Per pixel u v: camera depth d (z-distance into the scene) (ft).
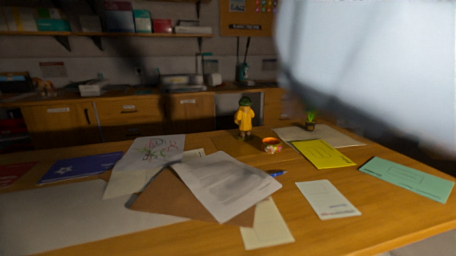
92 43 6.870
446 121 0.323
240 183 1.914
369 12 0.412
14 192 1.841
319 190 1.852
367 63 0.354
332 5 0.434
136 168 2.170
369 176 2.060
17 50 6.391
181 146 2.718
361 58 0.362
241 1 7.671
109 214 1.588
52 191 1.852
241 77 7.738
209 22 7.667
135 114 5.933
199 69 8.057
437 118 0.329
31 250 1.303
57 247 1.323
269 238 1.381
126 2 6.297
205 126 6.655
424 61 0.298
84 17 5.989
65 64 6.804
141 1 6.878
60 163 2.307
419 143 9.272
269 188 1.836
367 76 0.359
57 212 1.610
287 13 0.562
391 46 0.318
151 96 5.912
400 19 0.300
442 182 1.944
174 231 1.442
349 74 0.389
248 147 2.686
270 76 8.994
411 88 0.323
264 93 6.877
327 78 0.517
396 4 0.301
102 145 2.763
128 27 6.516
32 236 1.402
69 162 2.327
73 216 1.570
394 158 2.399
